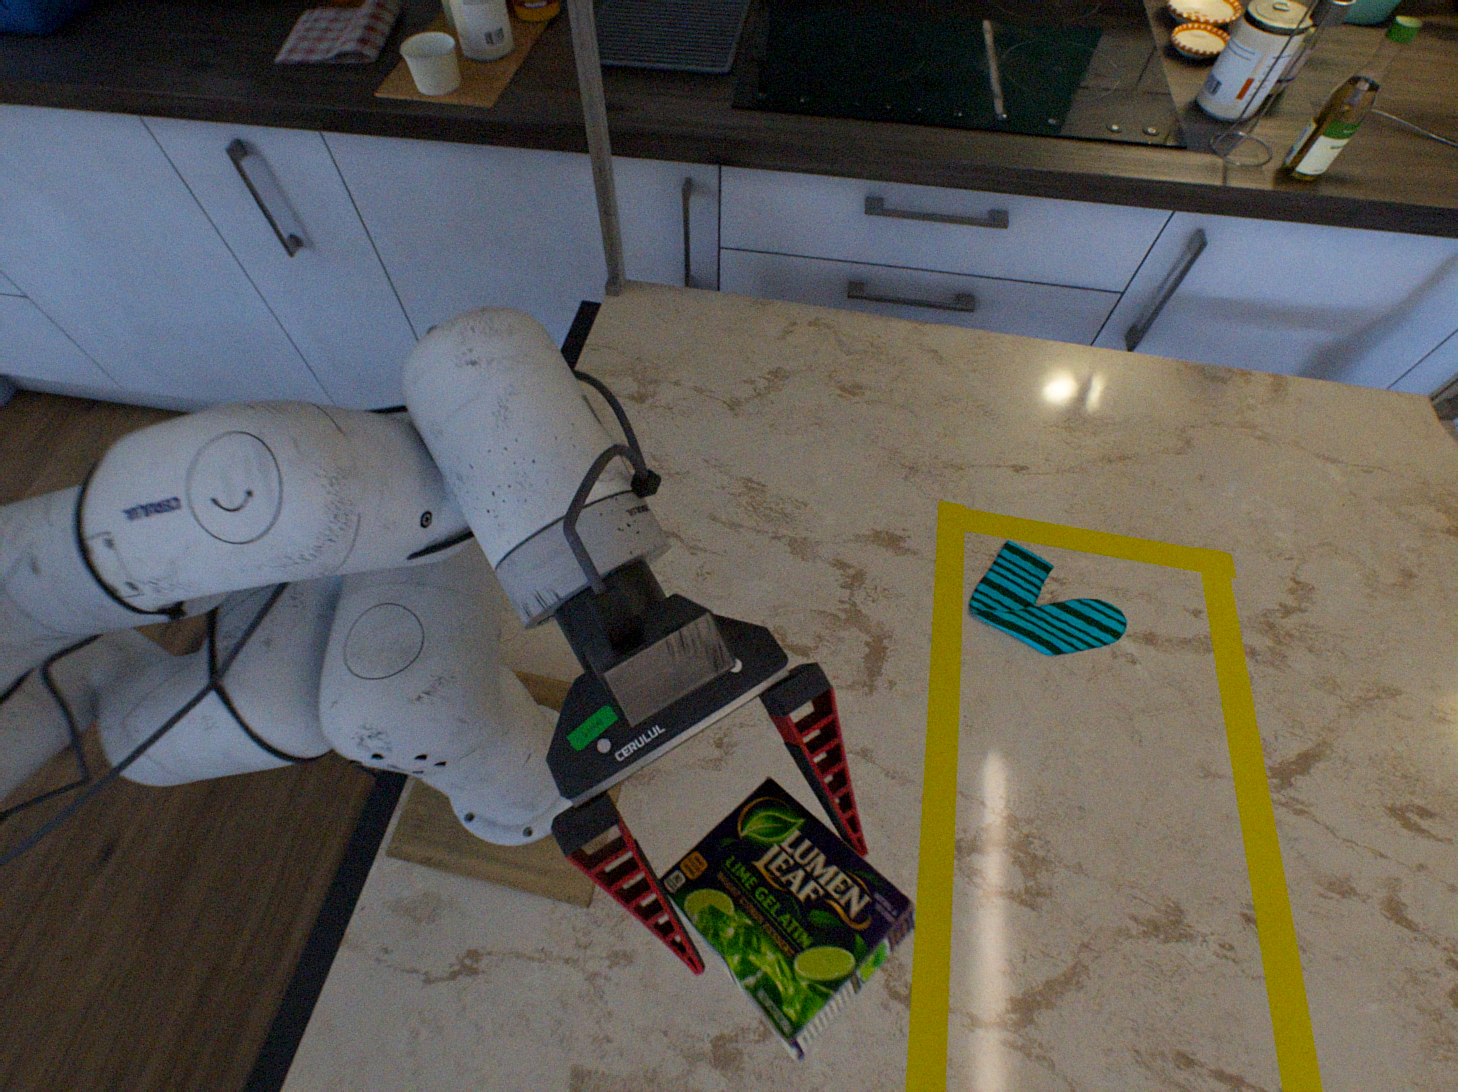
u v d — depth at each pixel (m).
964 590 0.744
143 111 1.022
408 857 0.609
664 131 0.918
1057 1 1.075
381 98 0.972
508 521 0.288
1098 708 0.678
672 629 0.228
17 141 1.136
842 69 0.983
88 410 1.899
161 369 1.621
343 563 0.292
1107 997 0.560
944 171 0.891
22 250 1.358
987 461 0.828
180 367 1.601
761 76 0.976
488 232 1.128
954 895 0.599
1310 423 0.849
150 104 1.010
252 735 0.402
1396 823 0.621
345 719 0.361
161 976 1.230
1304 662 0.698
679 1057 0.545
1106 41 1.013
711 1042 0.550
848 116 0.924
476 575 0.416
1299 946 0.575
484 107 0.955
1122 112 0.920
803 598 0.743
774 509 0.799
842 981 0.266
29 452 1.829
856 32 1.035
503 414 0.289
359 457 0.282
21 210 1.267
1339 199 0.832
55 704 0.451
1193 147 0.885
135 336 1.531
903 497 0.804
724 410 0.873
